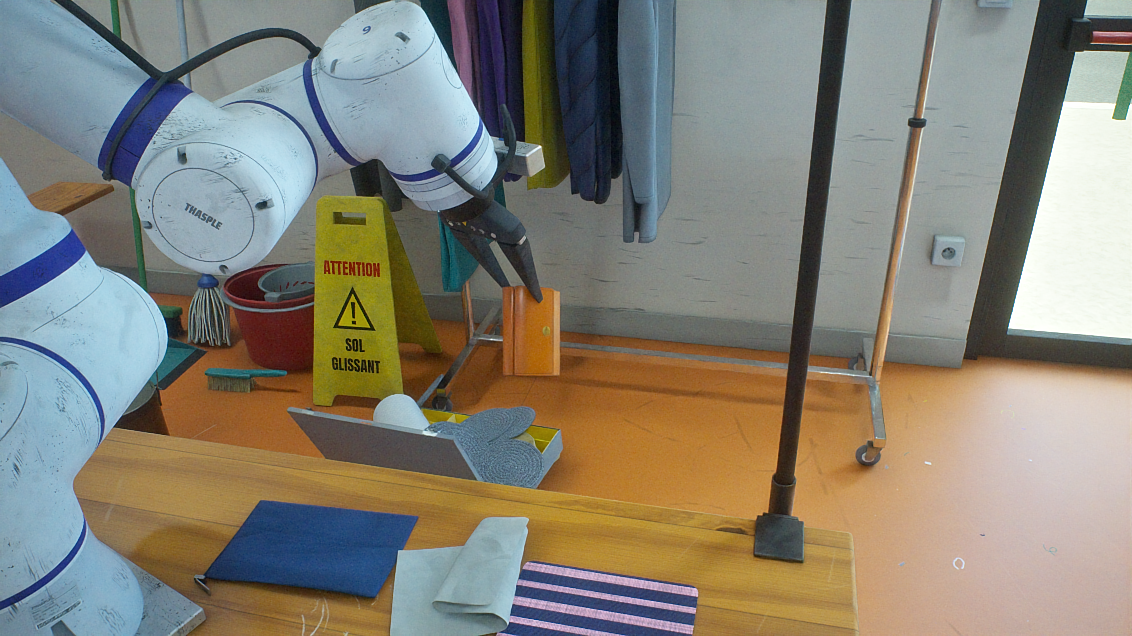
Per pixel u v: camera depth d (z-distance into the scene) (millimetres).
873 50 2198
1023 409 2358
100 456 1070
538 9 1895
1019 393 2429
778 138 2373
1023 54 2112
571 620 808
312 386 2603
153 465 1050
